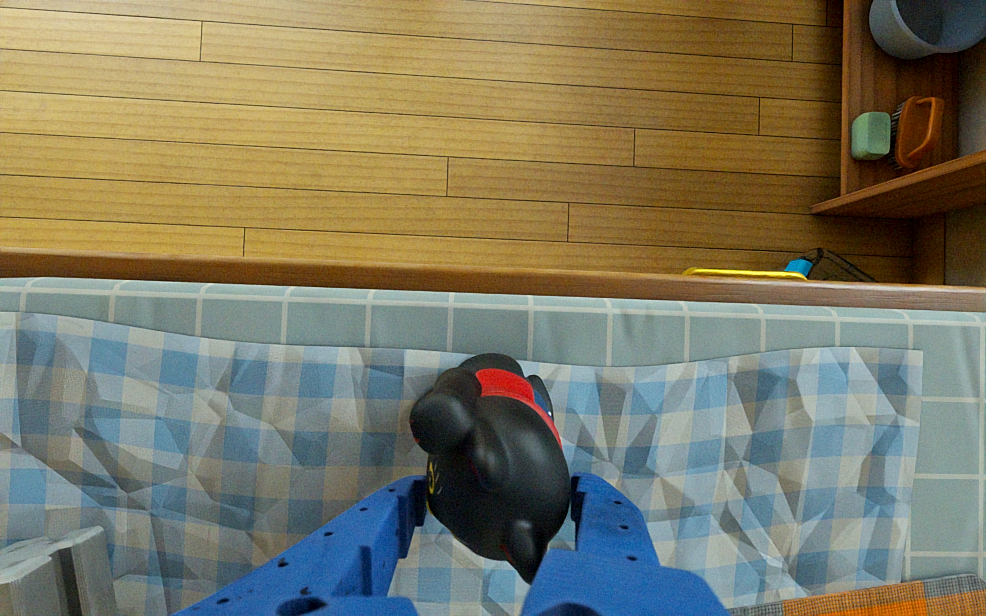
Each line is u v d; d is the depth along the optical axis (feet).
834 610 0.520
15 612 0.382
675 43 3.198
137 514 0.485
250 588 0.198
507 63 3.126
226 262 0.600
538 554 0.270
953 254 3.007
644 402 0.517
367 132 3.062
